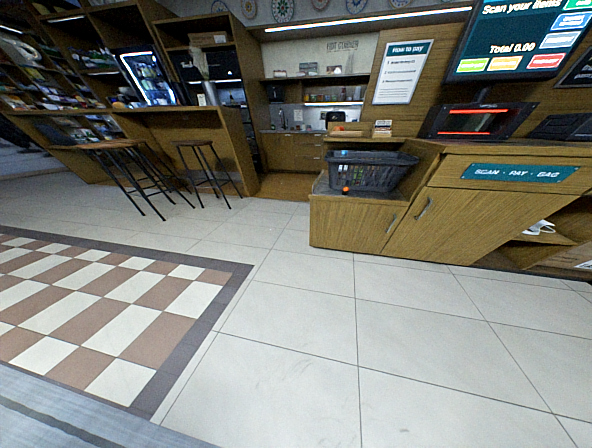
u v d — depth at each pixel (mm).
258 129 2551
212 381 558
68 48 2209
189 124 1729
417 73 763
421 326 713
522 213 619
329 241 989
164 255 1109
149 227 1422
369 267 1015
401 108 875
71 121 3253
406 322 727
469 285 899
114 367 590
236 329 702
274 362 603
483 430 468
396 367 591
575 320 736
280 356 619
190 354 624
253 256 1102
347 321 731
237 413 495
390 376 570
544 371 581
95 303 805
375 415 492
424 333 688
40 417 485
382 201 695
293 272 979
